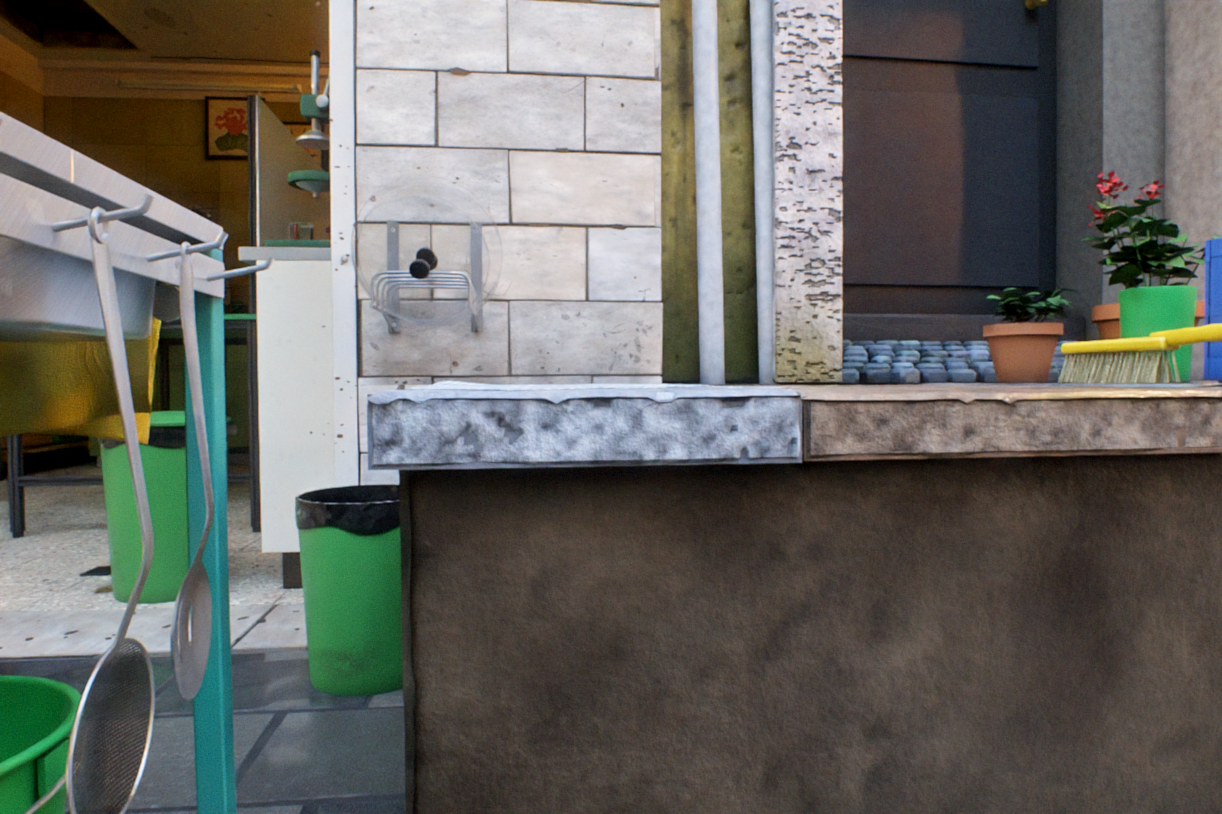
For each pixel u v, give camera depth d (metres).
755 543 0.663
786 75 1.656
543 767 0.648
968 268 2.367
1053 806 0.709
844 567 0.674
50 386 0.652
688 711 0.662
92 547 2.499
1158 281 2.244
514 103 1.587
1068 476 0.699
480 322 1.586
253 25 4.713
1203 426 0.685
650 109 1.621
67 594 1.938
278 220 2.950
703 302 1.692
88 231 0.432
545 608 0.643
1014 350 1.536
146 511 0.413
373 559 1.298
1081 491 0.701
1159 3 2.218
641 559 0.654
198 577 0.527
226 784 0.638
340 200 1.550
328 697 1.306
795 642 0.672
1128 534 0.710
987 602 0.693
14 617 1.742
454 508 0.631
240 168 5.383
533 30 1.585
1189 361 1.237
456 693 0.635
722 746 0.667
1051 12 2.390
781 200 1.664
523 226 1.601
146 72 5.267
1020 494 0.695
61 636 1.614
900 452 0.648
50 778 0.484
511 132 1.588
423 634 0.633
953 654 0.690
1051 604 0.701
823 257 1.680
